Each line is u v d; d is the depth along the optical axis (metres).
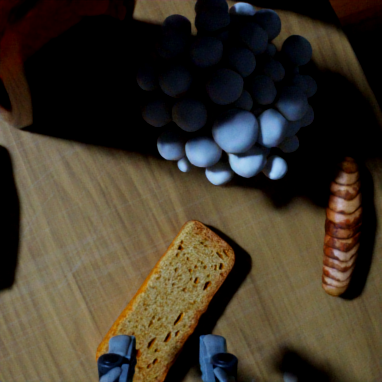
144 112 0.298
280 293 0.358
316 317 0.361
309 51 0.302
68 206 0.341
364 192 0.372
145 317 0.330
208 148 0.287
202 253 0.338
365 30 1.393
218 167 0.303
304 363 0.357
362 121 0.376
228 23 0.291
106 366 0.259
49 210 0.339
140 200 0.349
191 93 0.319
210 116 0.289
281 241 0.361
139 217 0.348
